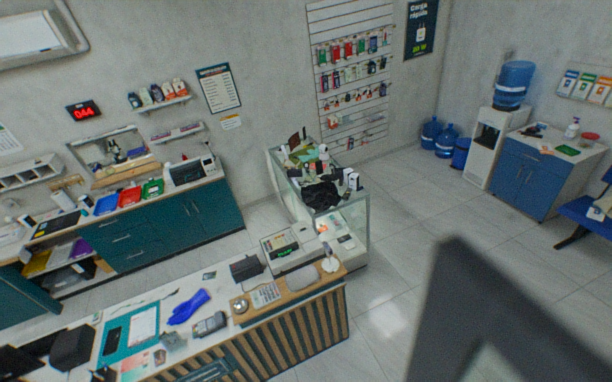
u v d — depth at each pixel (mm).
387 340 2181
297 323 1768
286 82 2993
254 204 3727
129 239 2839
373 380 1990
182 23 2377
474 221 2954
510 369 297
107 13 2166
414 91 3708
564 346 239
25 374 1463
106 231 2698
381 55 3228
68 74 2277
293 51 2846
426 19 3197
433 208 3190
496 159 3019
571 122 2553
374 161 4099
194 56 2542
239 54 2673
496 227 2850
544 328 251
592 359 229
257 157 3357
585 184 2622
